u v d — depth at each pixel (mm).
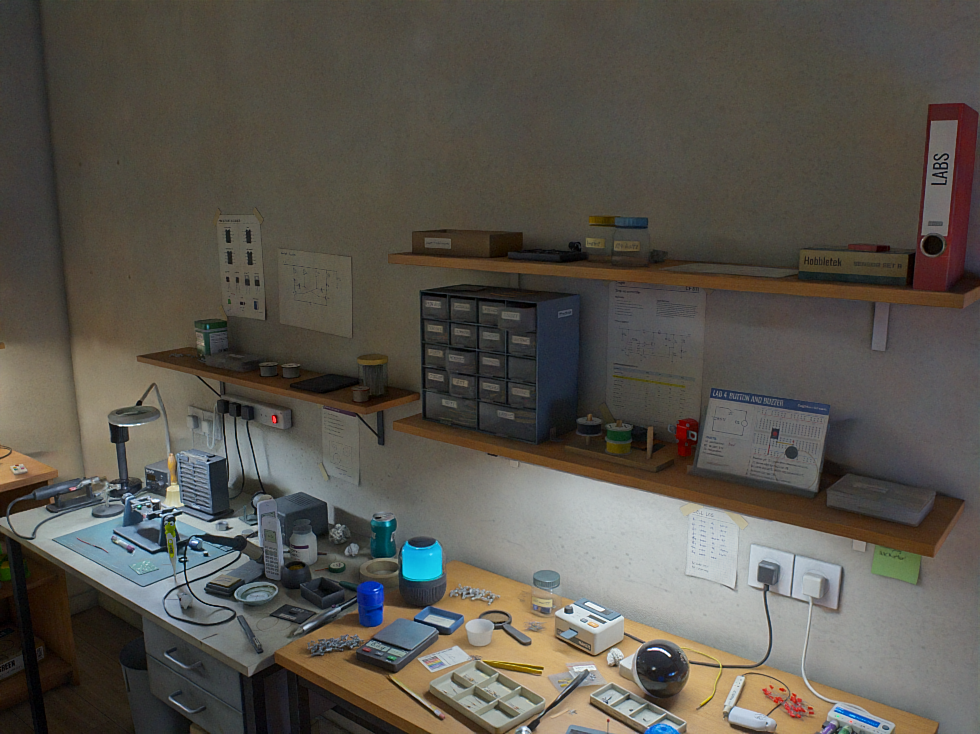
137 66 2659
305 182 2257
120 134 2784
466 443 1742
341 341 2272
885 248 1259
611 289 1736
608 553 1851
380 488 2274
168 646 1901
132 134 2739
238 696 1749
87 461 3324
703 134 1562
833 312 1470
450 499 2120
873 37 1355
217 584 1978
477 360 1756
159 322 2820
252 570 2074
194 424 2742
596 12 1653
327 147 2182
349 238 2188
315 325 2324
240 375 2316
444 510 2139
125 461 2608
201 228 2584
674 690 1497
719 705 1512
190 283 2669
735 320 1584
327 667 1641
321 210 2236
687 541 1725
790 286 1280
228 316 2571
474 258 1671
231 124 2411
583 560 1896
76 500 2539
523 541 1996
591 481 1847
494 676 1583
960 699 1440
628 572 1827
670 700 1530
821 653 1586
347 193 2165
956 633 1428
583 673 1563
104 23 2740
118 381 3060
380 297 2153
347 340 2257
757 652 1668
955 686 1442
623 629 1721
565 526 1912
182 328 2740
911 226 1369
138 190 2770
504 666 1633
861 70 1375
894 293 1189
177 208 2646
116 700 2809
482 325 1728
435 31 1905
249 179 2401
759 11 1460
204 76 2453
